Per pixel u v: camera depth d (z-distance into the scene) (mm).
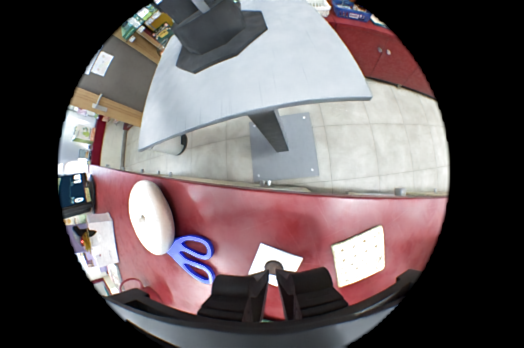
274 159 1150
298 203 138
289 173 1103
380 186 854
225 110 173
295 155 1098
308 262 128
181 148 1463
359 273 103
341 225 121
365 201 115
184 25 121
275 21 162
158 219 144
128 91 903
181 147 1457
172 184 196
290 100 146
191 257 177
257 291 66
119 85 779
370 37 439
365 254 104
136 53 749
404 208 95
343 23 430
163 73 246
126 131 2176
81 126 1127
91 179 445
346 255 112
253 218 152
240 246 154
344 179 970
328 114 1038
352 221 118
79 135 1106
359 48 580
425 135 660
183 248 170
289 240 137
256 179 1186
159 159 1648
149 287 220
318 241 128
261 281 79
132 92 950
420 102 662
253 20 167
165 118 215
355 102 956
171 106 213
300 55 145
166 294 201
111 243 284
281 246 139
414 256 77
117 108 863
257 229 149
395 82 709
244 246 153
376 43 458
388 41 381
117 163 1963
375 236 103
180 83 214
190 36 146
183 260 170
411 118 731
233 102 170
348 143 973
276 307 131
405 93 740
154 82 256
